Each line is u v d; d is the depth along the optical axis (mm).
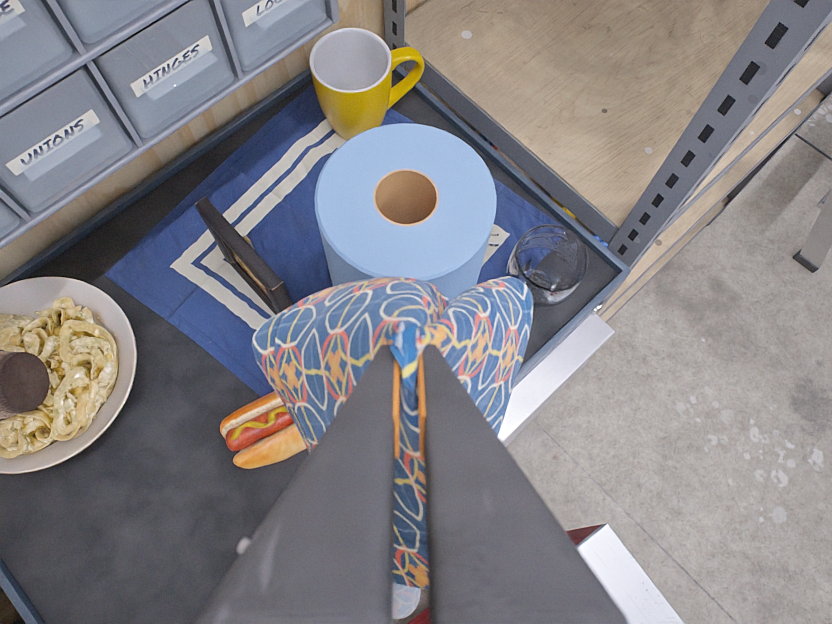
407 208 495
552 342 694
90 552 617
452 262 423
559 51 861
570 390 1679
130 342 639
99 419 636
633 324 1748
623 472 1610
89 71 429
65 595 603
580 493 1589
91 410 634
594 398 1673
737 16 892
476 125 857
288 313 282
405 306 200
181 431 659
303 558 116
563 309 719
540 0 891
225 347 691
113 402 639
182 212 745
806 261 1802
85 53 409
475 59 852
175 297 709
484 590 111
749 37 483
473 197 441
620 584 720
